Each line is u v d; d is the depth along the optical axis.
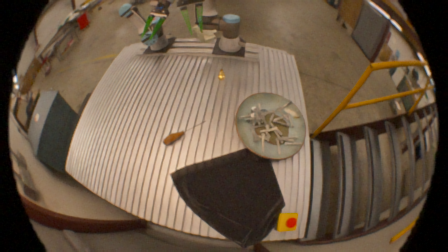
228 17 0.668
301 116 0.638
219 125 0.662
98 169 0.543
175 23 2.587
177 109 0.700
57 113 0.653
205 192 0.535
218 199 0.525
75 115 0.908
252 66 0.845
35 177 0.223
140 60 0.864
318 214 0.990
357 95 1.880
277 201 0.513
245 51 0.859
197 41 0.898
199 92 0.736
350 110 1.719
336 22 3.764
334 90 1.865
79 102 1.707
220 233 0.455
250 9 3.015
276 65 0.844
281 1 3.791
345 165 0.992
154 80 0.777
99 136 0.625
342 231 0.729
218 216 0.481
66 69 2.296
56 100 0.617
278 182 0.553
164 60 0.850
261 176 0.565
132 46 0.959
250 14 2.835
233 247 1.040
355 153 1.038
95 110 0.690
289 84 0.780
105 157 0.574
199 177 0.560
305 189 0.540
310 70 2.011
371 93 1.971
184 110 0.704
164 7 0.485
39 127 0.460
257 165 0.584
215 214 0.484
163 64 0.838
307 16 3.303
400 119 0.659
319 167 1.183
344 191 0.892
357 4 2.073
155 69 0.816
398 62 0.308
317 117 1.636
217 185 0.548
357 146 1.466
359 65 2.376
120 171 0.555
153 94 0.741
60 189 0.495
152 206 0.502
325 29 3.004
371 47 2.315
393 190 0.494
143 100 0.715
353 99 1.825
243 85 0.761
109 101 0.717
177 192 0.530
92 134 0.622
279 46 2.234
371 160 0.808
